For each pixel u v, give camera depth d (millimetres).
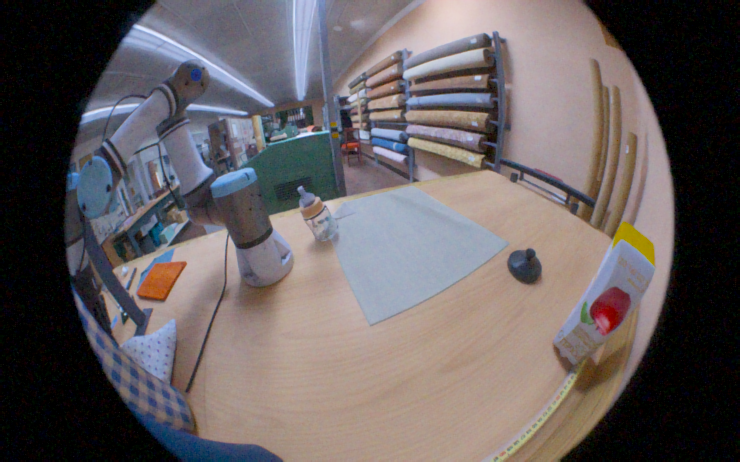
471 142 1525
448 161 2217
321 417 131
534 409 78
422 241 403
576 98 520
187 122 206
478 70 1245
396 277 324
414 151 2908
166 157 3216
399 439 104
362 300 287
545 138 936
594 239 284
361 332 239
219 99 4195
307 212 385
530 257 262
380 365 193
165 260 384
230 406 115
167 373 98
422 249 381
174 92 114
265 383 162
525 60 755
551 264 274
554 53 471
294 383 169
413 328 236
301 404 144
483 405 117
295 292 308
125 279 260
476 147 1498
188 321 221
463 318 235
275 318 259
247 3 750
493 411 105
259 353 201
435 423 115
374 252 388
